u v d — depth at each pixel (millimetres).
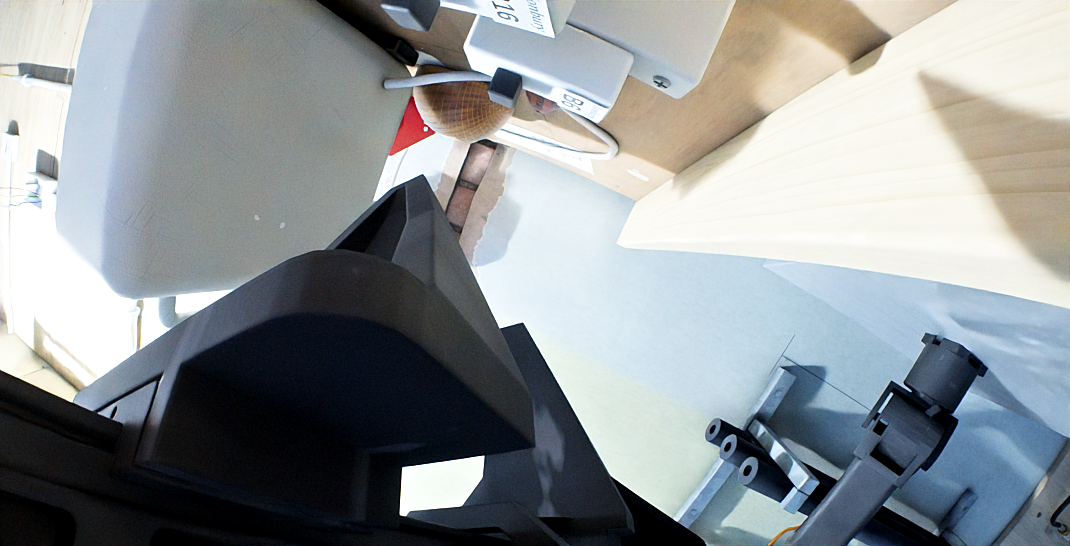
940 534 616
